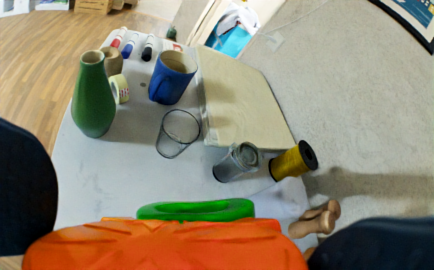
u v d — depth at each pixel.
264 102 0.501
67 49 1.032
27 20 0.764
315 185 0.416
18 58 0.624
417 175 0.142
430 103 0.119
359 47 0.316
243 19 1.486
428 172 0.110
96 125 0.190
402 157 0.196
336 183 0.358
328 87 0.422
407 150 0.185
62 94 0.845
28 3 0.653
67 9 1.260
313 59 0.473
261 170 0.378
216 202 0.093
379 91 0.271
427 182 0.105
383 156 0.249
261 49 0.721
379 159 0.258
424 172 0.123
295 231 0.288
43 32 0.907
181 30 1.876
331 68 0.412
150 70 0.377
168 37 1.948
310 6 0.466
